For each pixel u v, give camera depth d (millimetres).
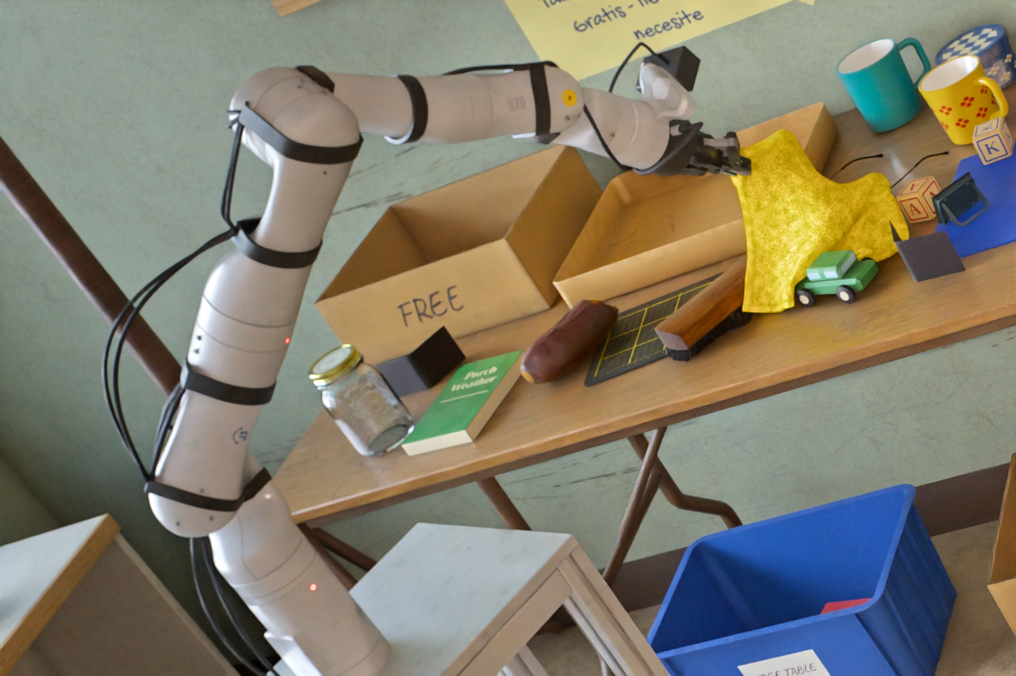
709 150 2407
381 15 3029
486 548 2426
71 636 3653
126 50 3145
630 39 2980
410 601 2404
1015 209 2482
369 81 2066
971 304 2343
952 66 2716
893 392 3298
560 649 3703
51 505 3799
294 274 2035
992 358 3223
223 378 2067
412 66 3074
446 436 2648
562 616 3742
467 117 2125
